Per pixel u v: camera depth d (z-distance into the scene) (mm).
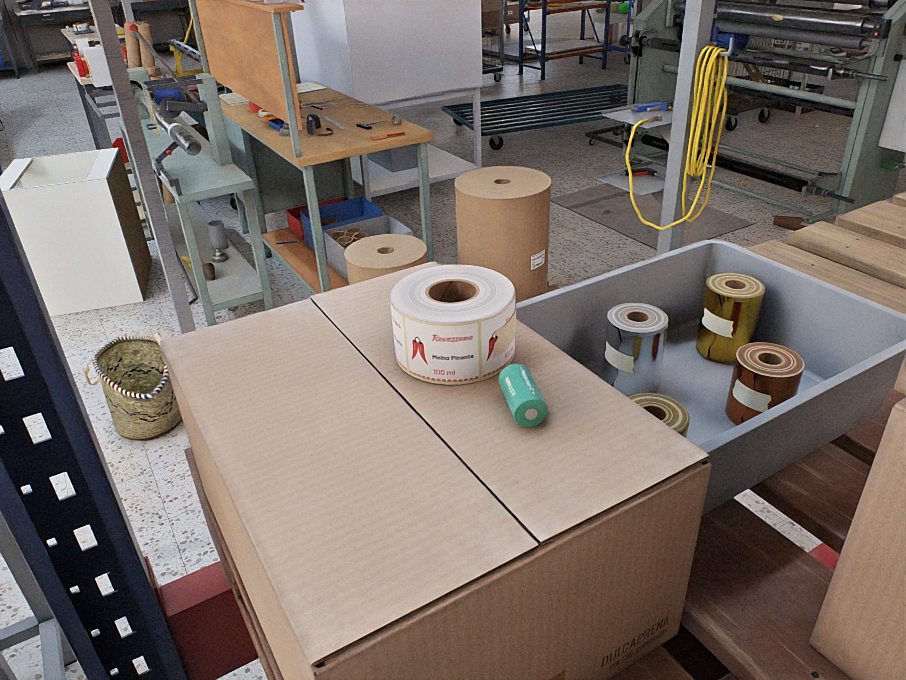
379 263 2988
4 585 2286
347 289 732
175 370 614
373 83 4403
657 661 573
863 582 513
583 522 446
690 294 999
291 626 394
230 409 561
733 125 6406
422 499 467
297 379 594
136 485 2671
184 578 845
